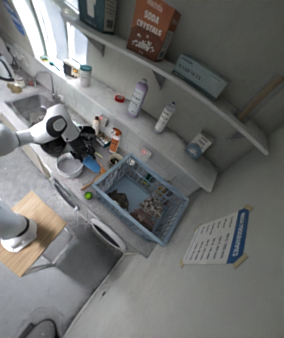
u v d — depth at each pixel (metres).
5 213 0.491
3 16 1.174
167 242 0.842
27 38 1.155
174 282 0.471
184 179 1.121
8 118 1.086
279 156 0.439
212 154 0.864
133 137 1.167
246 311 0.222
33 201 0.874
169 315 0.355
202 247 0.499
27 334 1.006
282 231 0.265
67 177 1.000
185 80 0.524
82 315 1.041
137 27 0.485
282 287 0.207
